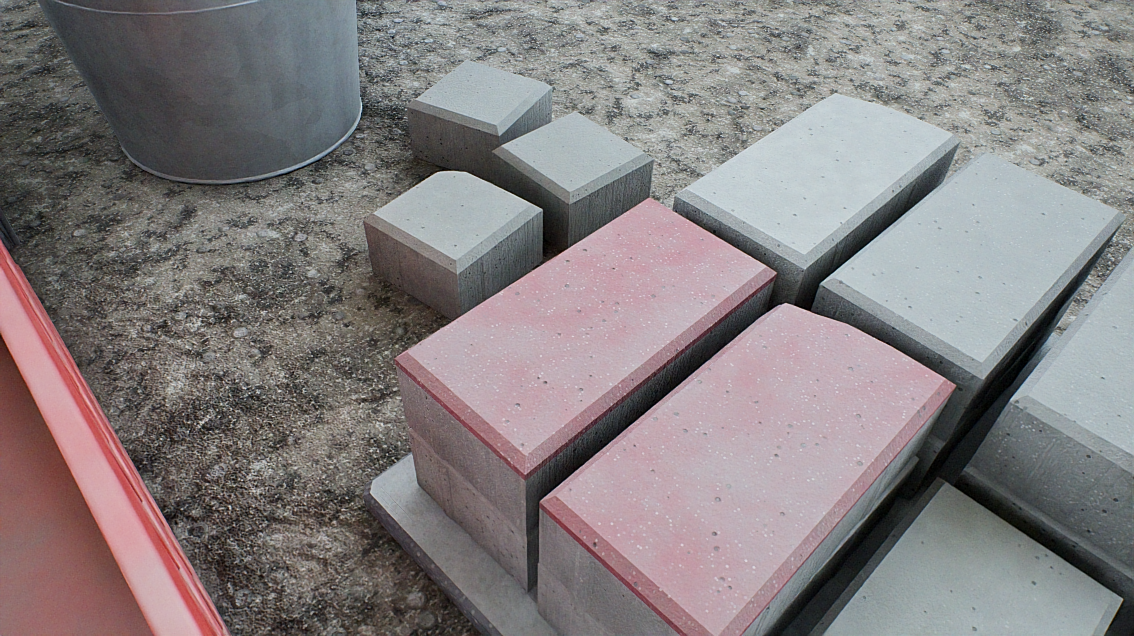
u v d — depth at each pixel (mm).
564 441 379
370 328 613
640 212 495
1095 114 863
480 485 415
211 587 466
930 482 505
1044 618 382
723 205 502
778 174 527
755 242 487
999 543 409
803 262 471
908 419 387
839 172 531
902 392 399
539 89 755
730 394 395
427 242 593
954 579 395
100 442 209
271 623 452
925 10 1033
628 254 467
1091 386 405
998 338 427
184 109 670
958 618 381
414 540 468
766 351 416
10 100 826
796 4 1035
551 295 441
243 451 532
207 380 573
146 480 515
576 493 354
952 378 427
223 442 537
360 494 511
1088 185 770
